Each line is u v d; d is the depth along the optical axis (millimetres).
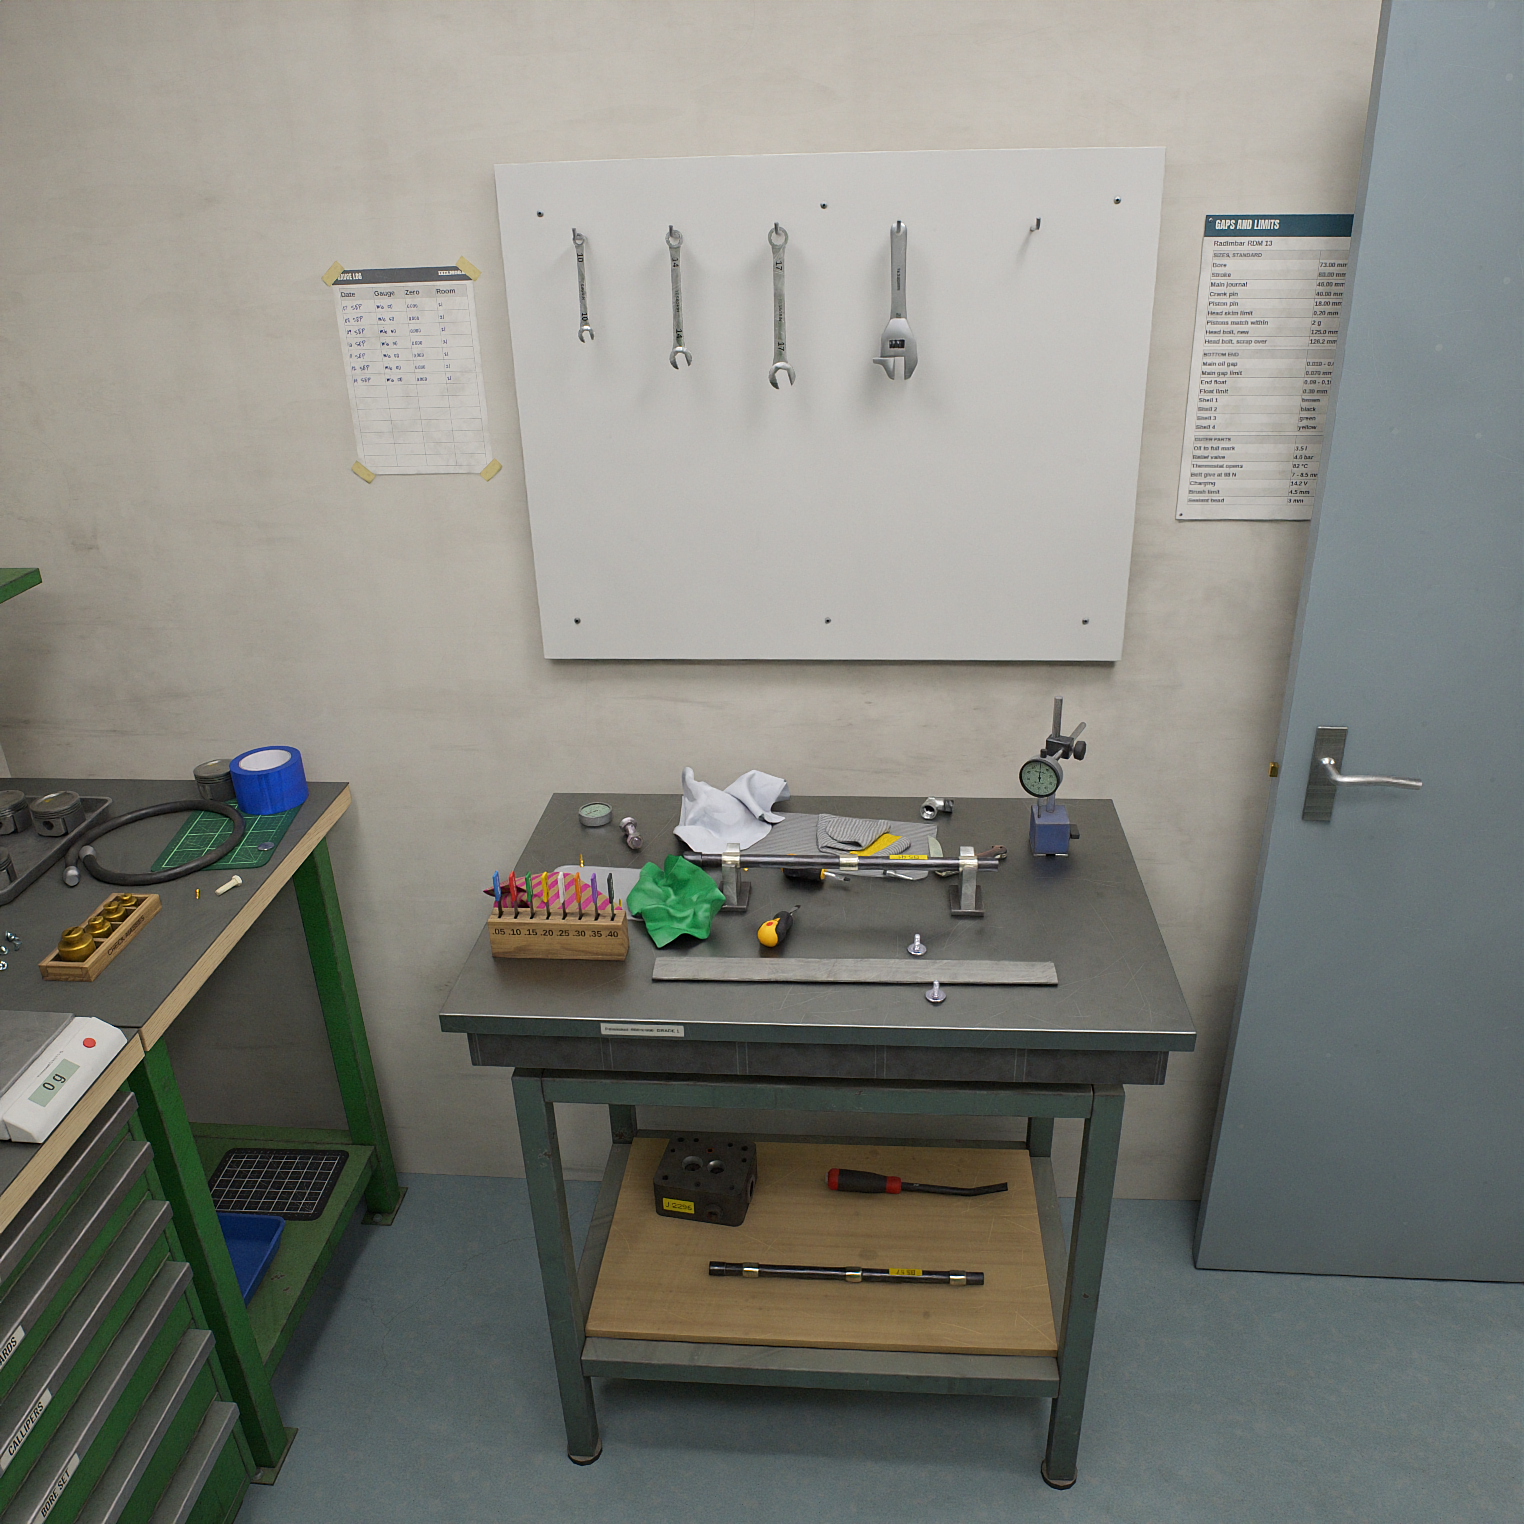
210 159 1729
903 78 1625
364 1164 2288
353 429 1880
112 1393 1431
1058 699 1747
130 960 1627
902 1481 1886
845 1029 1472
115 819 1964
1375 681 1737
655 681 2018
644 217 1695
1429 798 1802
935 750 2033
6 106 1715
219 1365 1742
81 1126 1380
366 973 2312
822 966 1567
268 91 1686
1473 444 1589
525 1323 2174
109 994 1558
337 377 1848
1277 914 1910
